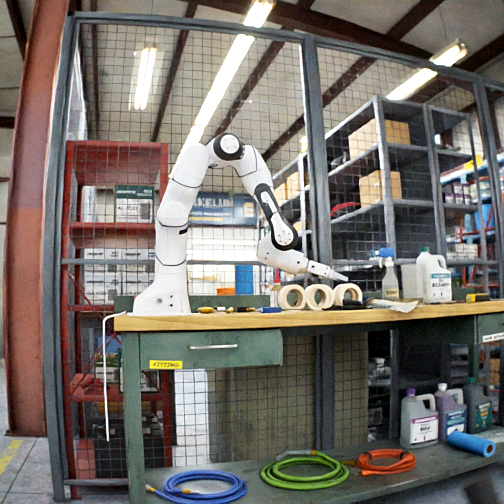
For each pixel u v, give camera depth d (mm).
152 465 2069
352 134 2959
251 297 2149
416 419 2021
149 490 1636
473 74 2792
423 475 1650
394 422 2371
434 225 2546
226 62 3842
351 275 3428
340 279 1766
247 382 2206
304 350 2298
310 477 1667
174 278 1575
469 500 307
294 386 2263
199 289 8402
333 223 3180
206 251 8518
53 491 1848
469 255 2598
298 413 2251
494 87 2851
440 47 4336
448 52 3565
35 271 3174
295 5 3944
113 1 4296
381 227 3235
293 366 2274
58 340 1965
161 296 1542
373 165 2956
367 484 1635
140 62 3613
